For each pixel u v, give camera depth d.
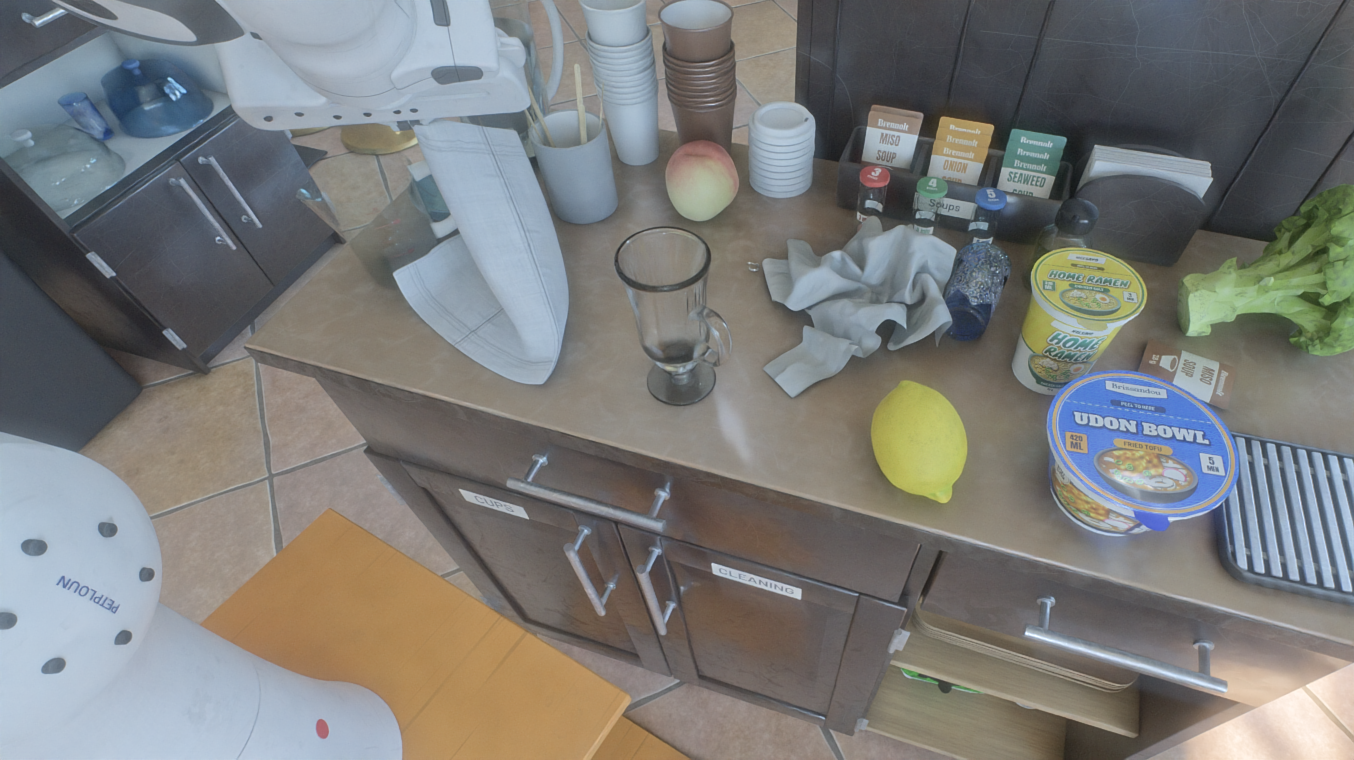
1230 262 0.658
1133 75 0.716
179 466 1.641
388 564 0.586
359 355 0.675
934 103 0.799
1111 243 0.754
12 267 1.442
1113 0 0.671
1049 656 0.948
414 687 0.528
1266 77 0.682
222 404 1.749
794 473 0.601
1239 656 0.614
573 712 0.518
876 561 0.678
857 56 0.783
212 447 1.673
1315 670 0.595
